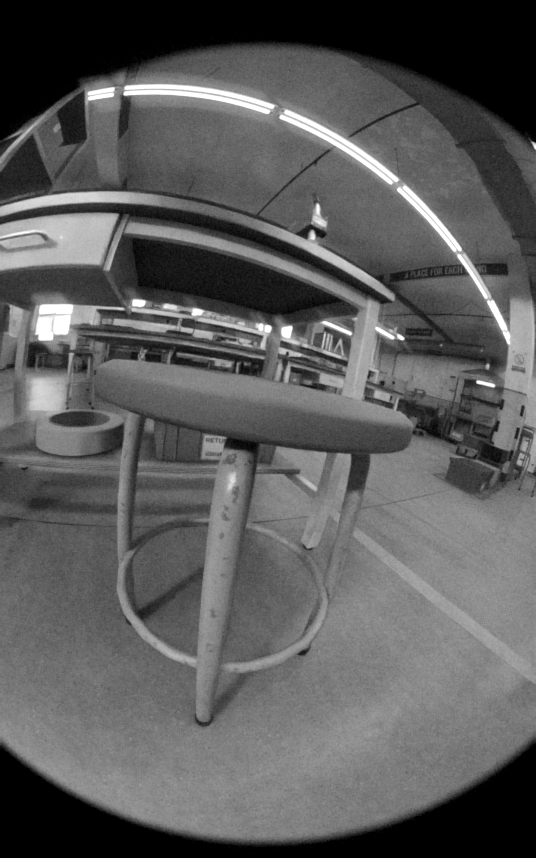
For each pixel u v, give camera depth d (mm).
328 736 183
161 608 405
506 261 1784
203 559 584
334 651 369
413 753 105
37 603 277
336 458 619
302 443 108
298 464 1487
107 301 544
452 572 625
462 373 5382
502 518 1113
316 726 205
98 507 659
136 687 222
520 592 456
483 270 2223
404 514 1042
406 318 6387
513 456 2221
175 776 82
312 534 679
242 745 164
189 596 457
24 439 520
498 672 206
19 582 291
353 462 263
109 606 361
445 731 126
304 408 104
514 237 924
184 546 614
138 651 292
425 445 3707
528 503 1523
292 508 948
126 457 253
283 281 565
